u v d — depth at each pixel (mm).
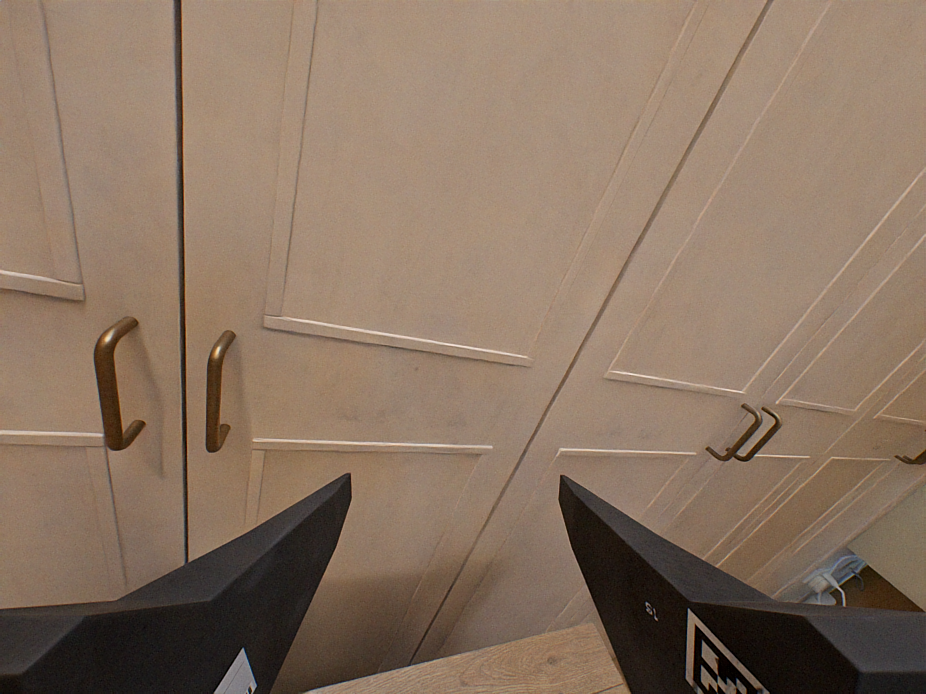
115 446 235
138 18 165
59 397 240
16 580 305
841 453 762
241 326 252
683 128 273
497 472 431
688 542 765
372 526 413
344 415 318
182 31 172
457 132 229
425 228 254
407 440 358
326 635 511
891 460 900
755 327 434
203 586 60
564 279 310
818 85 289
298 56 186
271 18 178
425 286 277
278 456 320
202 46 176
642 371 413
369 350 292
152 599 57
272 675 74
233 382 271
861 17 270
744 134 292
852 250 413
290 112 197
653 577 68
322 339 275
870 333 528
